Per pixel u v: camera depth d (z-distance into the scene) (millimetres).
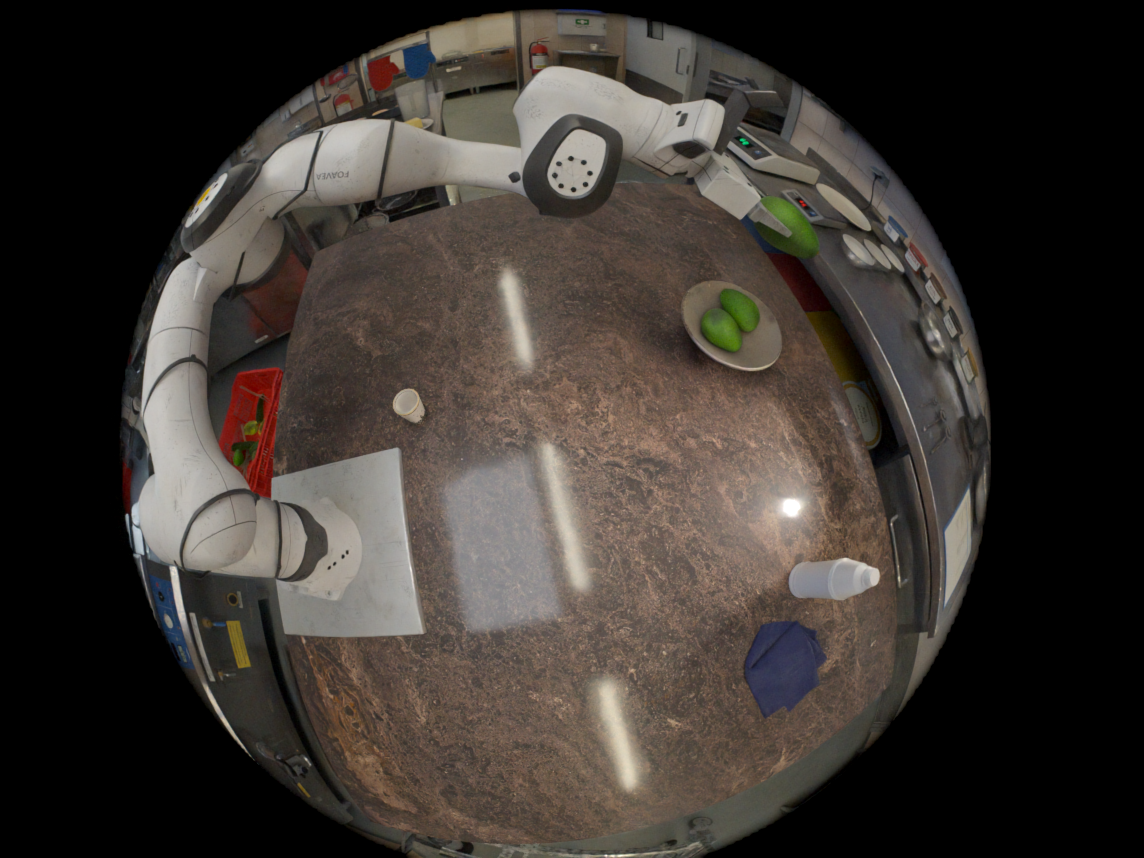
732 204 268
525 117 230
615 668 478
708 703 447
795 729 402
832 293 659
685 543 541
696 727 432
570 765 417
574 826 359
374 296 724
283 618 477
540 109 219
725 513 554
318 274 773
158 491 156
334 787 813
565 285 713
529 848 602
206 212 127
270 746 586
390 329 688
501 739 436
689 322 626
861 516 538
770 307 702
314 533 415
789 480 569
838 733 856
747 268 744
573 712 454
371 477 567
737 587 513
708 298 649
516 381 638
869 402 808
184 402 197
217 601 779
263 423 1357
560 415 615
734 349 620
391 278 741
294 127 1425
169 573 544
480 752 426
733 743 412
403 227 813
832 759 772
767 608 497
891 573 489
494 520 559
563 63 1760
